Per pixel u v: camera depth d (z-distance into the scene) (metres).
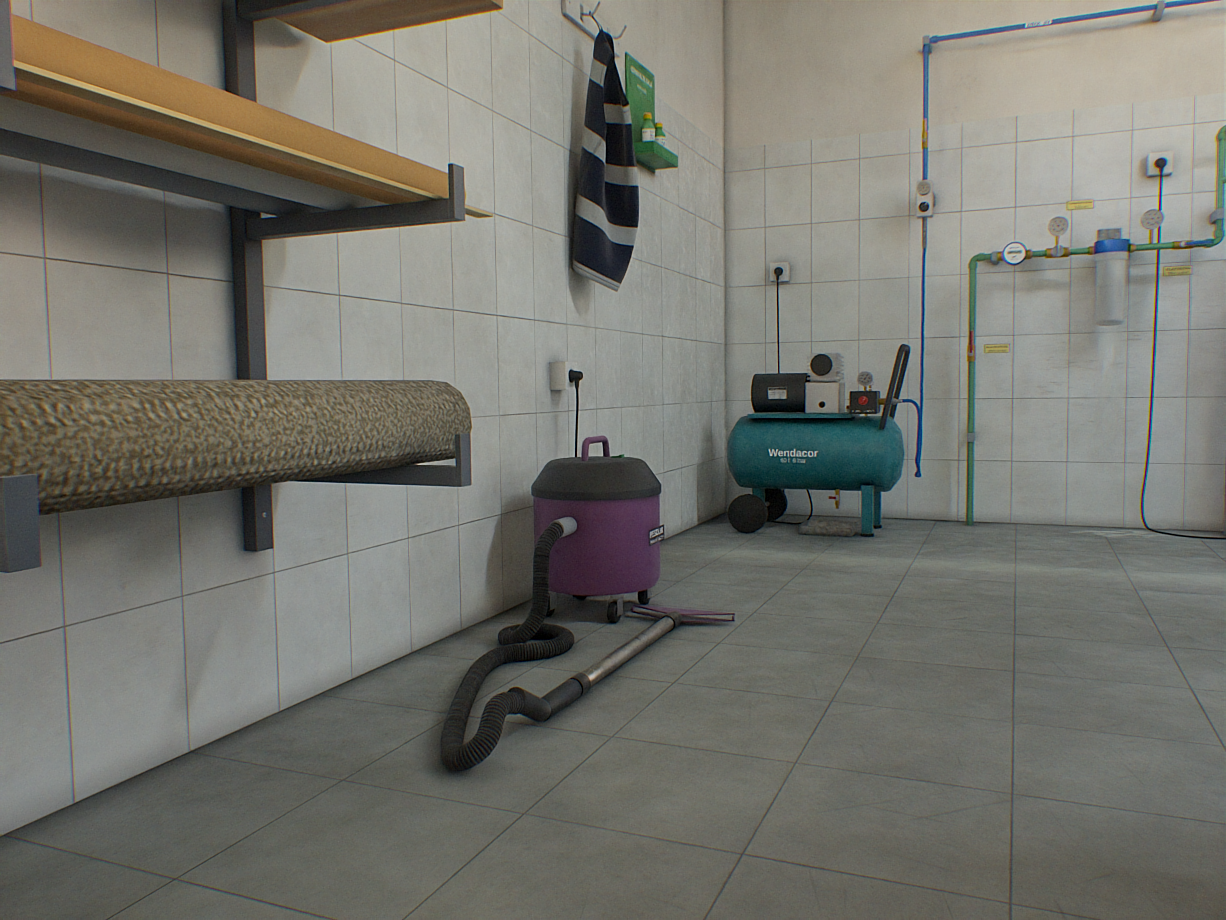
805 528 3.581
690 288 3.763
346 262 1.839
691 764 1.427
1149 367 3.587
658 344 3.437
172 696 1.472
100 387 0.978
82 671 1.330
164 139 1.060
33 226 1.255
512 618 2.348
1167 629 2.159
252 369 1.576
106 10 1.350
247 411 1.125
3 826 1.228
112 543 1.371
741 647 2.059
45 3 1.266
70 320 1.305
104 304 1.354
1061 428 3.719
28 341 1.250
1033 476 3.770
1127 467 3.639
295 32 1.701
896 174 3.895
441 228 2.139
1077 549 3.197
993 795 1.305
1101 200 3.612
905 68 3.854
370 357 1.911
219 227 1.546
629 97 3.131
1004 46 3.707
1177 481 3.577
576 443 2.657
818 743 1.503
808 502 4.128
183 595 1.489
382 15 1.607
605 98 2.750
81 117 0.975
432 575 2.125
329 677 1.810
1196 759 1.419
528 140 2.510
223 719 1.568
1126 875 1.090
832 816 1.249
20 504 0.798
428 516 2.107
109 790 1.362
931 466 3.919
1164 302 3.554
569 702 1.679
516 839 1.197
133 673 1.407
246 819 1.264
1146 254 3.566
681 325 3.669
